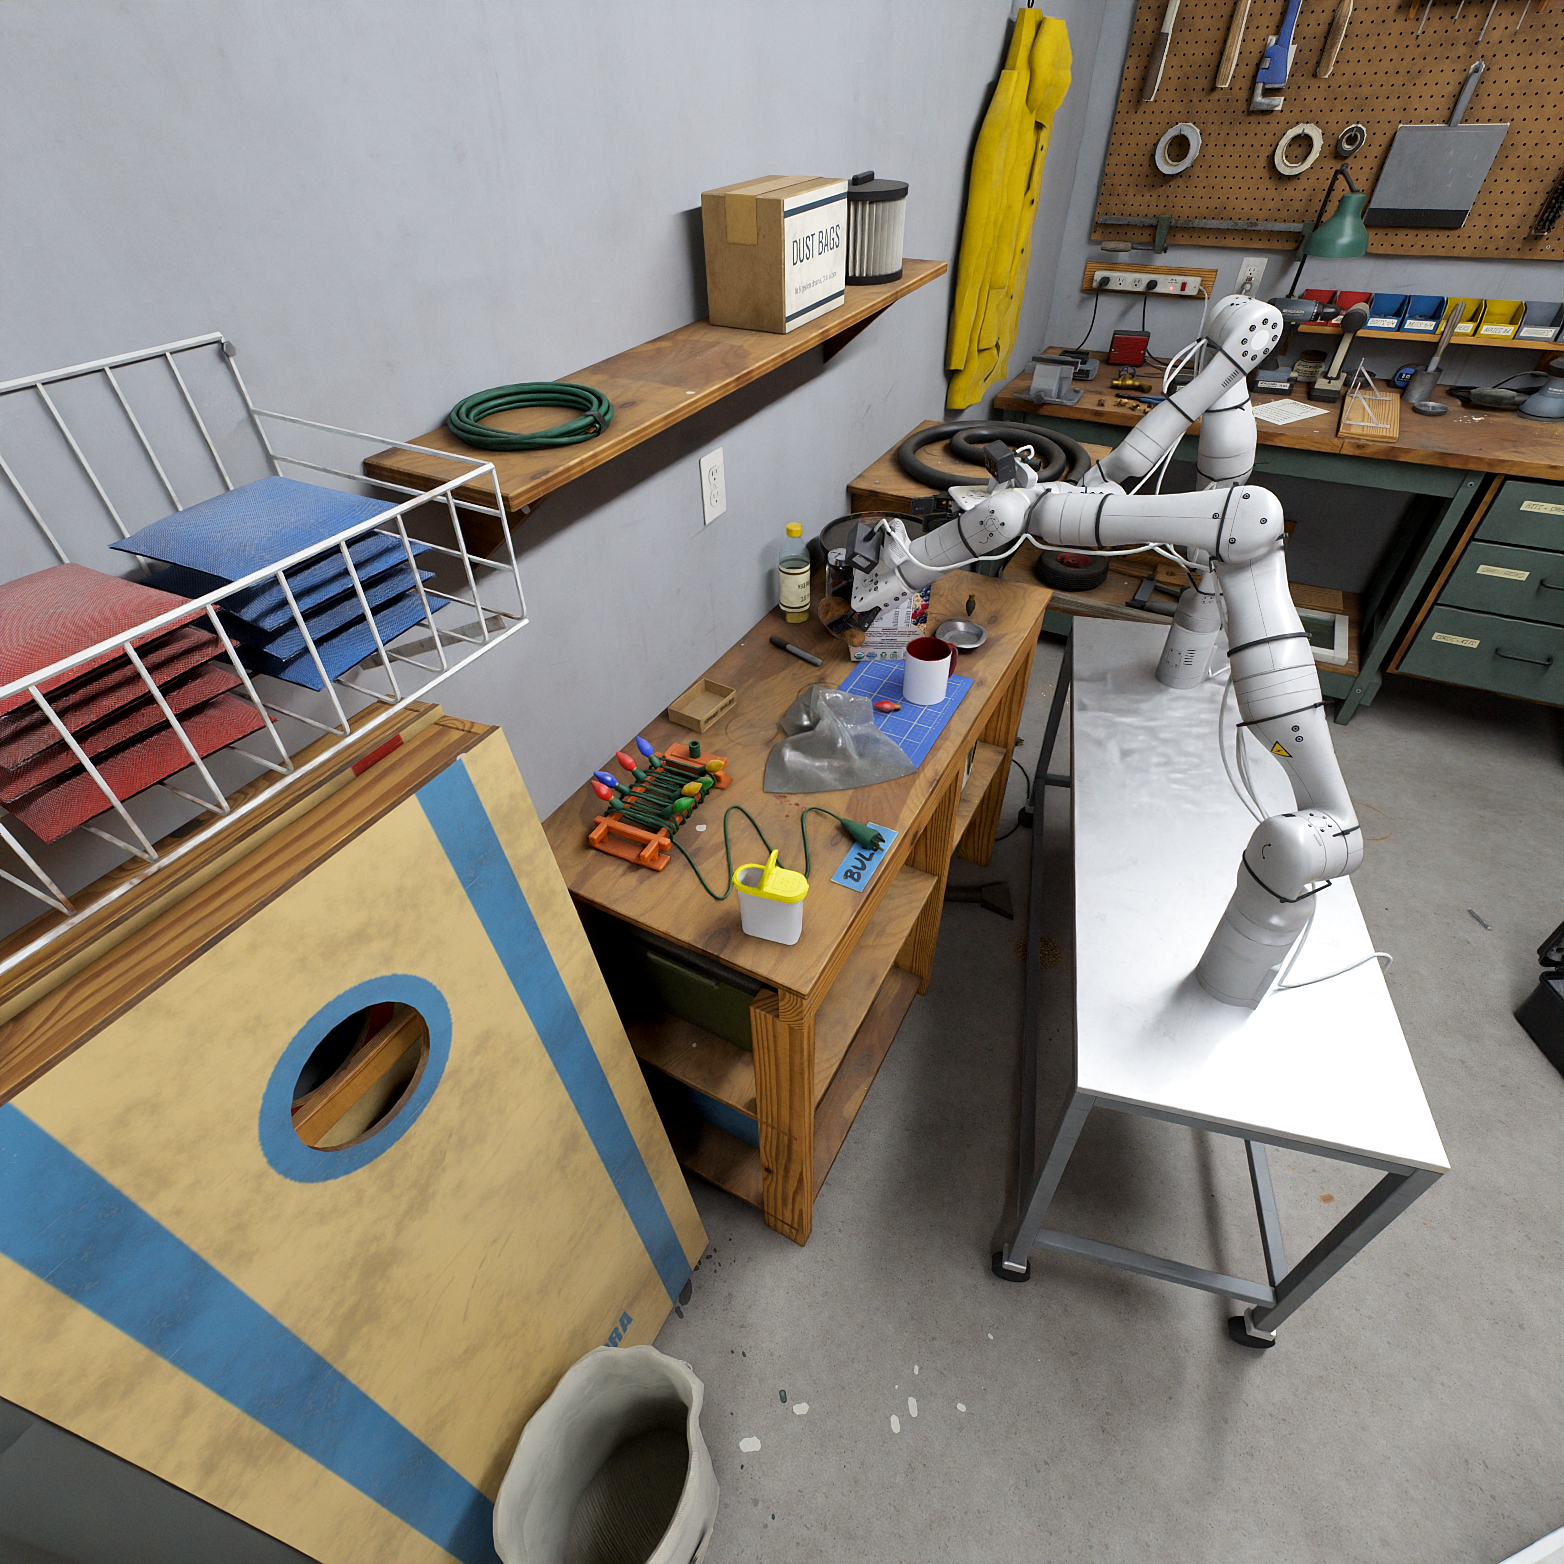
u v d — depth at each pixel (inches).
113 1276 27.38
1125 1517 54.03
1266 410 102.10
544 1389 49.90
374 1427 38.64
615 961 65.09
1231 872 56.87
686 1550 46.33
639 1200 55.06
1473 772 106.35
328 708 36.90
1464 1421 57.72
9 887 28.57
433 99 33.18
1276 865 42.40
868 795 54.10
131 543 25.40
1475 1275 64.16
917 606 62.76
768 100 51.26
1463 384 106.76
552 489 33.77
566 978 43.89
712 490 58.12
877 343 74.83
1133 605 120.94
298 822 32.81
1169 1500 54.63
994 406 109.50
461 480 25.49
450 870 35.71
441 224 34.91
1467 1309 62.52
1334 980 50.38
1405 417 99.19
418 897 34.54
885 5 59.64
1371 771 106.76
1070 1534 53.45
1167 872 56.93
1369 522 119.64
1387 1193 45.20
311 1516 36.57
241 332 29.58
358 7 29.99
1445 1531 53.73
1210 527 42.52
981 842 93.23
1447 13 90.23
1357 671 109.41
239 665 21.37
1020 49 77.28
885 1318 62.06
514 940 39.94
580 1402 48.95
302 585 25.28
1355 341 109.02
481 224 36.52
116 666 21.88
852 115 60.04
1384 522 118.84
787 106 53.09
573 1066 45.95
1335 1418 57.75
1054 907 90.79
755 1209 67.82
